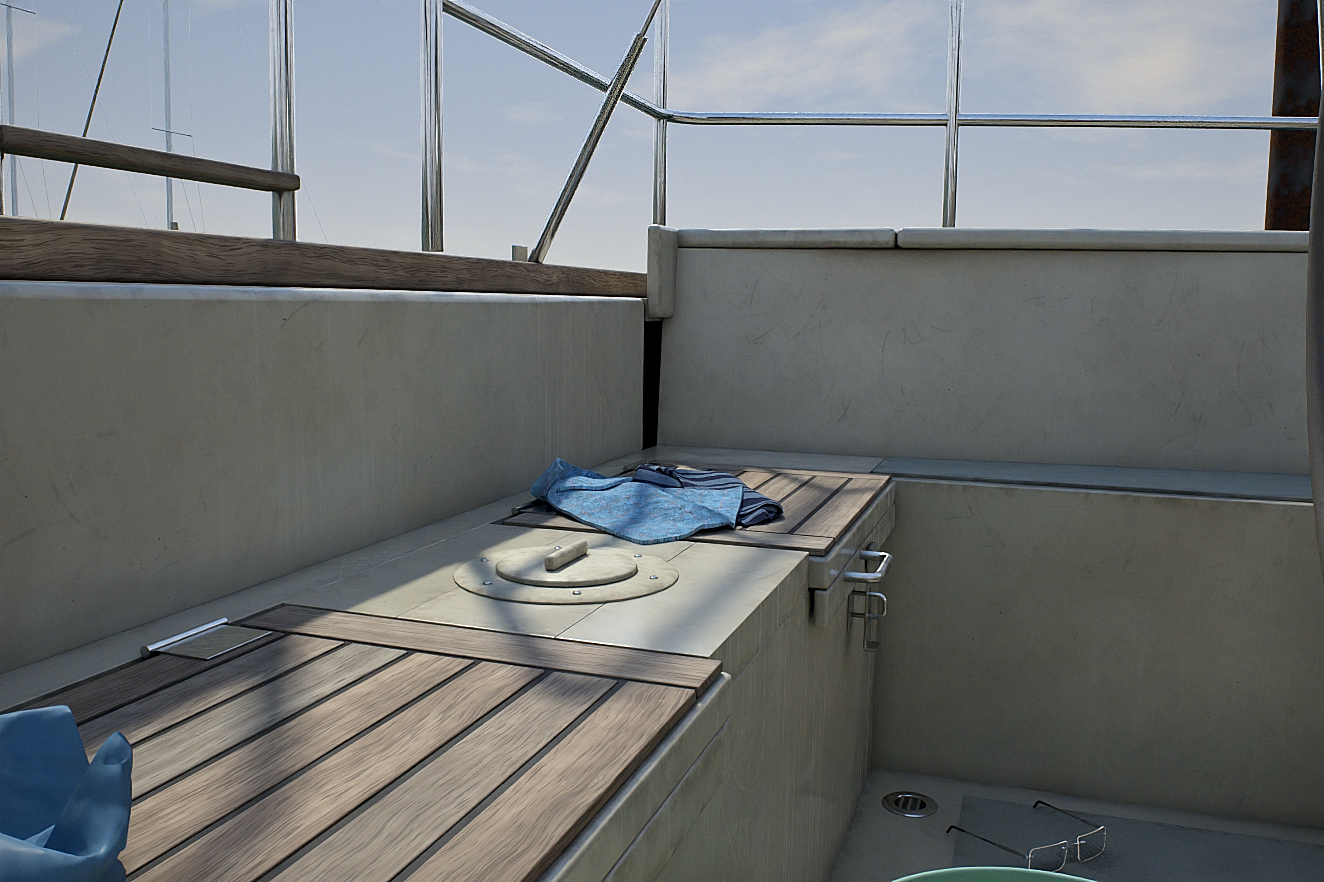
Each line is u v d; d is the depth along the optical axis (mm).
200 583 777
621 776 505
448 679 631
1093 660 1386
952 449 1602
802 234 1630
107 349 685
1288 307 1487
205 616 748
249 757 513
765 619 824
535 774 500
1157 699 1365
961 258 1593
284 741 533
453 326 1099
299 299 867
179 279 855
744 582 865
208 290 773
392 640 697
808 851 1064
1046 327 1566
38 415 639
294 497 873
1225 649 1331
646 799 523
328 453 913
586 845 455
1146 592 1355
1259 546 1305
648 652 681
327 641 692
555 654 674
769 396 1666
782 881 948
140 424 715
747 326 1672
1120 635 1371
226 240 902
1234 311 1504
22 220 716
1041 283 1567
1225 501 1312
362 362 953
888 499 1363
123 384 700
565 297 1367
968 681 1442
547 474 1167
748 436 1675
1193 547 1330
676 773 567
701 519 1062
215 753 517
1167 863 1232
